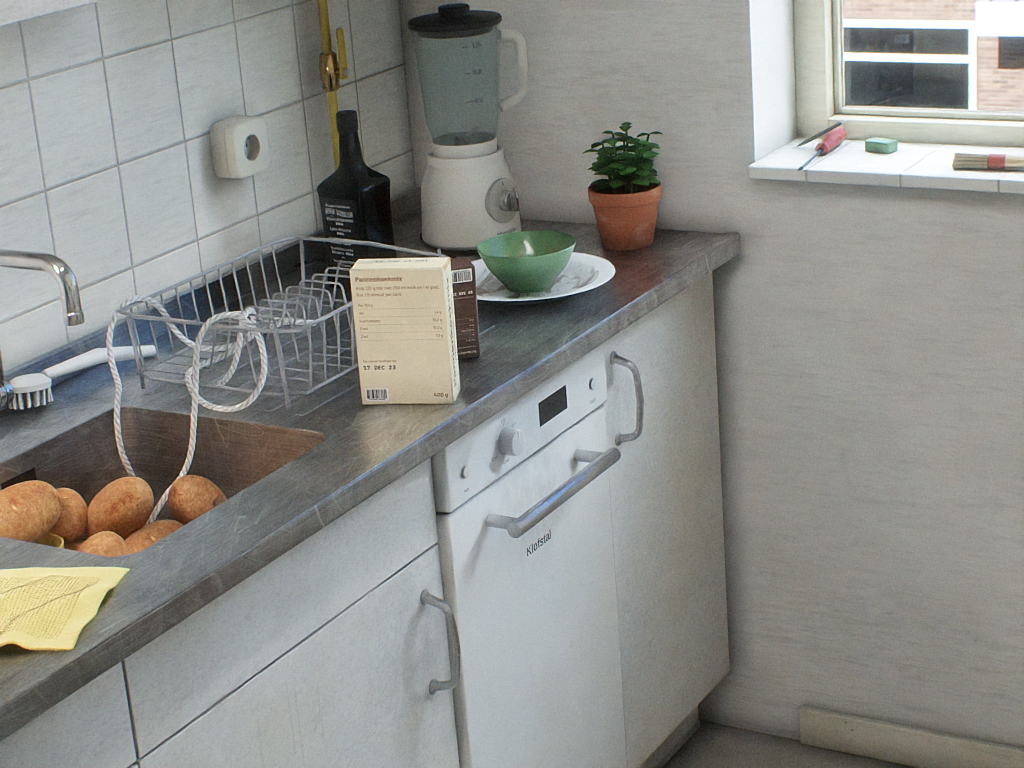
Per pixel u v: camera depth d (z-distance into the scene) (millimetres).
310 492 2300
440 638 2608
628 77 3227
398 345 2532
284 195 3171
